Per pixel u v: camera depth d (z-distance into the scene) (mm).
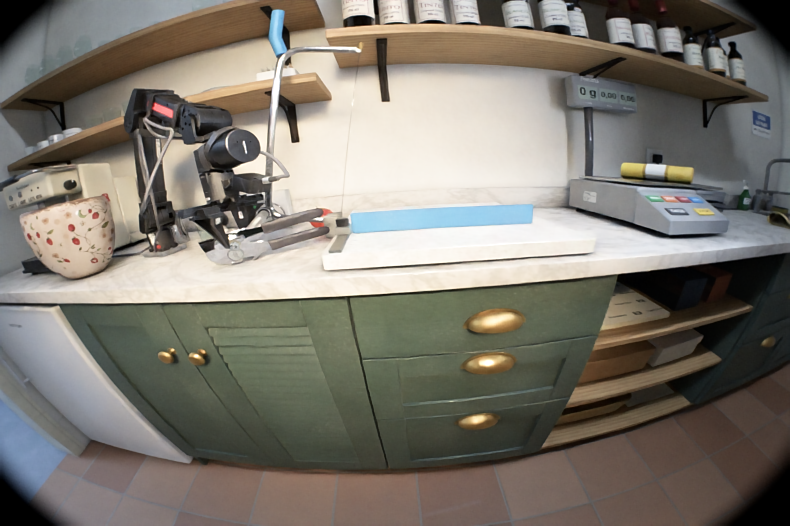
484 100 777
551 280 415
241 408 563
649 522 410
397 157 853
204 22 497
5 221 597
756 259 530
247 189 392
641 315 594
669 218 465
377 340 477
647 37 512
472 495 663
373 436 611
